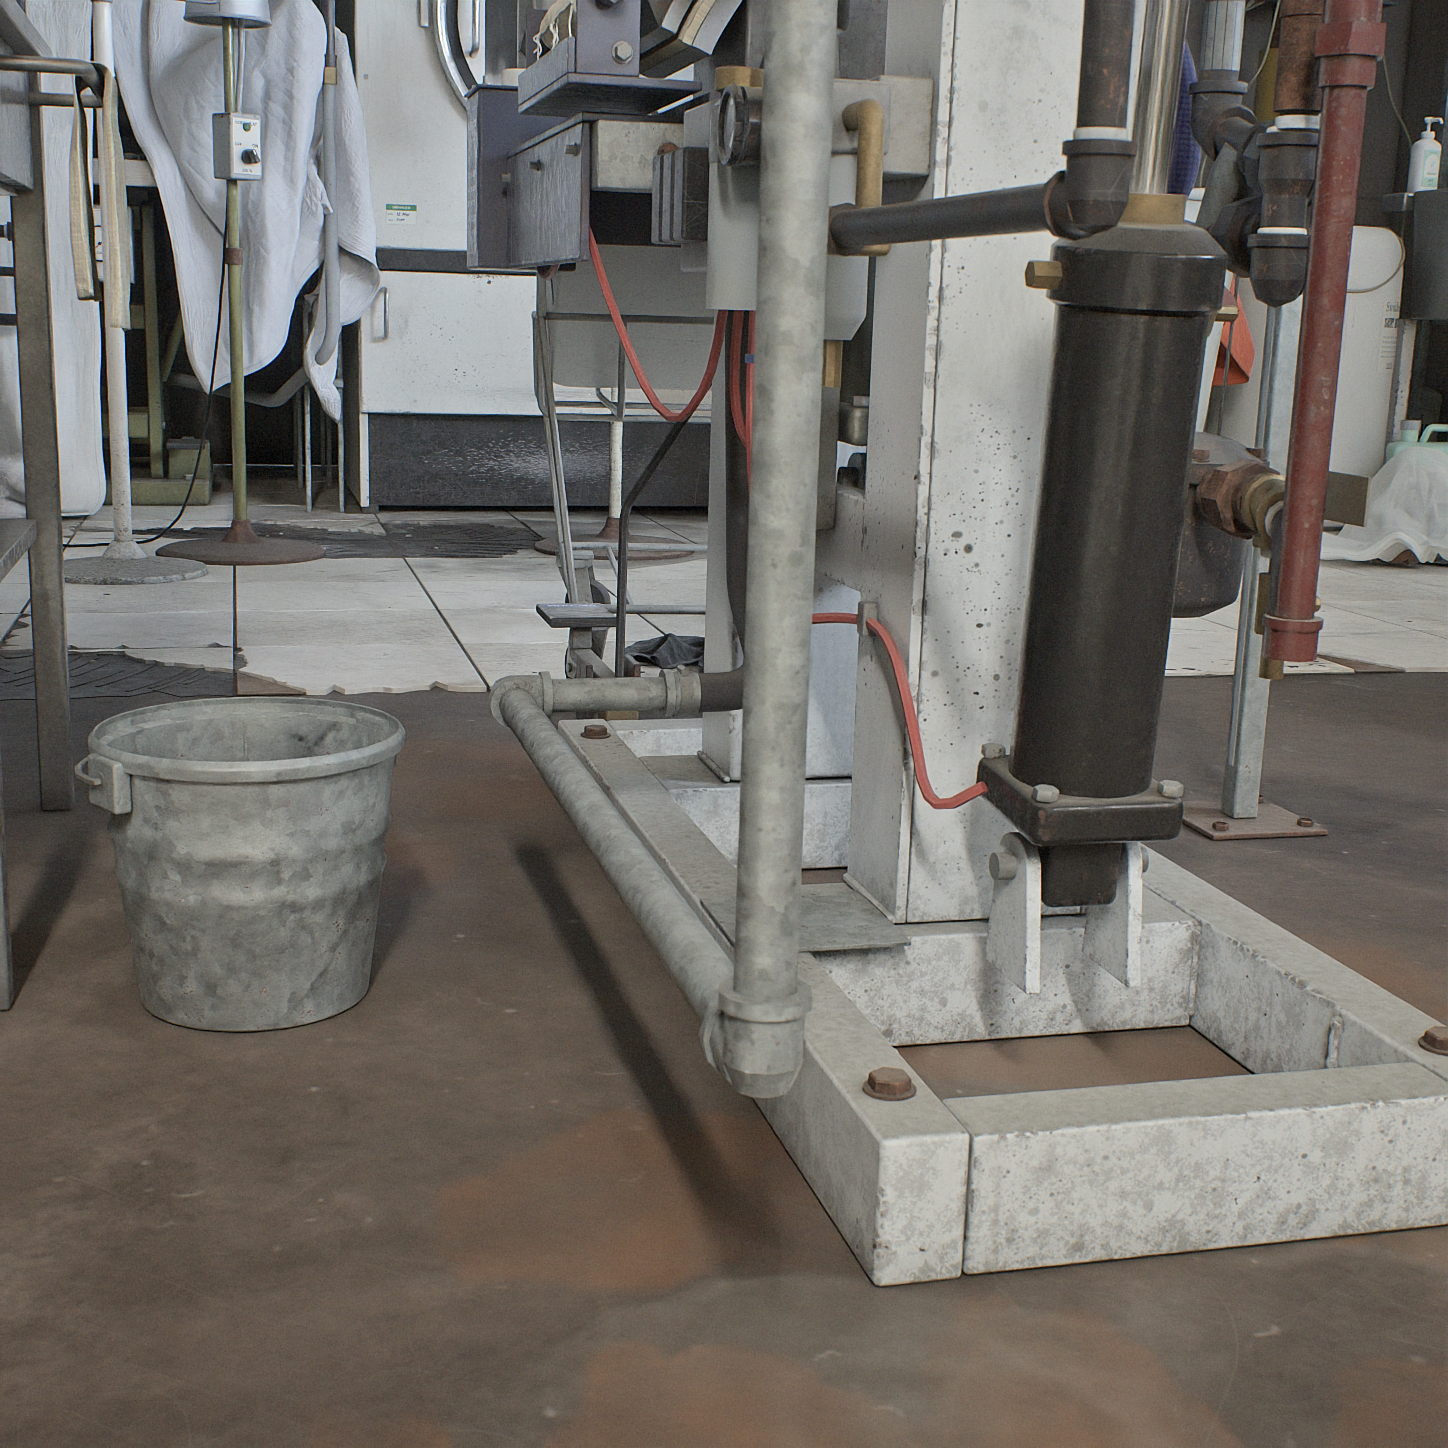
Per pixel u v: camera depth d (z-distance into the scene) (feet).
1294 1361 3.043
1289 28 3.679
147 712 4.562
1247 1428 2.854
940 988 4.274
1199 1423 2.864
